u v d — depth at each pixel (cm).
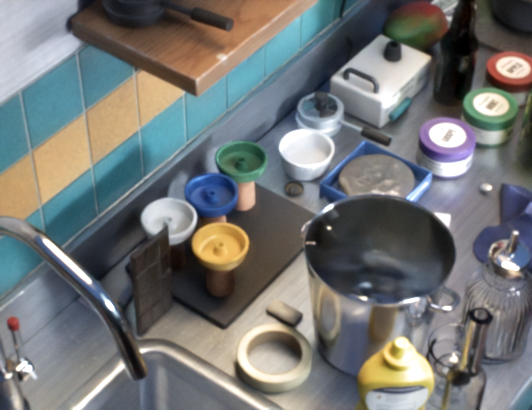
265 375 158.7
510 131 195.6
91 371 161.8
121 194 171.6
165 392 170.7
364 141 191.9
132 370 124.2
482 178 191.0
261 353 164.6
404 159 188.9
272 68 193.0
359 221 163.2
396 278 168.9
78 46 148.5
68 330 166.9
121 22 141.3
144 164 173.3
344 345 156.6
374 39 207.5
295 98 201.4
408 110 202.9
